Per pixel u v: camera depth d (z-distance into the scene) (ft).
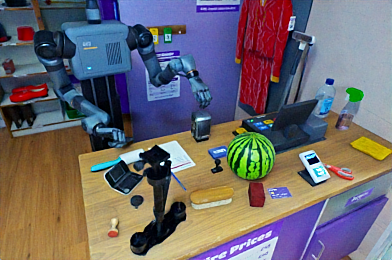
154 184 2.248
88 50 3.789
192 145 4.110
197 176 3.499
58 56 3.776
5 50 8.546
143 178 3.429
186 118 8.106
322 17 5.144
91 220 2.836
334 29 4.960
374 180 4.036
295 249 4.015
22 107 8.697
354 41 4.653
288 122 3.917
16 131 9.050
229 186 3.359
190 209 3.015
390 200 4.619
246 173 3.219
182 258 2.544
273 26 5.799
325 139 4.385
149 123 7.601
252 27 6.451
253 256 3.451
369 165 3.836
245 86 7.472
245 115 8.361
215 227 2.816
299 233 3.755
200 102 3.819
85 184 3.297
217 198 3.009
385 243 5.000
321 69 5.401
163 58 6.773
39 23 7.660
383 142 4.383
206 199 2.979
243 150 3.174
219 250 2.954
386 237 4.822
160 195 2.409
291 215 3.326
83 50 3.751
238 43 7.111
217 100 8.286
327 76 5.302
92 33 3.718
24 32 7.905
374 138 4.481
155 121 7.658
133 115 7.237
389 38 4.130
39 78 9.402
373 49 4.383
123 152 3.892
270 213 3.006
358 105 4.818
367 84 4.590
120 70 4.216
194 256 2.781
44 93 8.942
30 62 9.027
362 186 3.941
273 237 3.423
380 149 4.129
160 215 2.529
